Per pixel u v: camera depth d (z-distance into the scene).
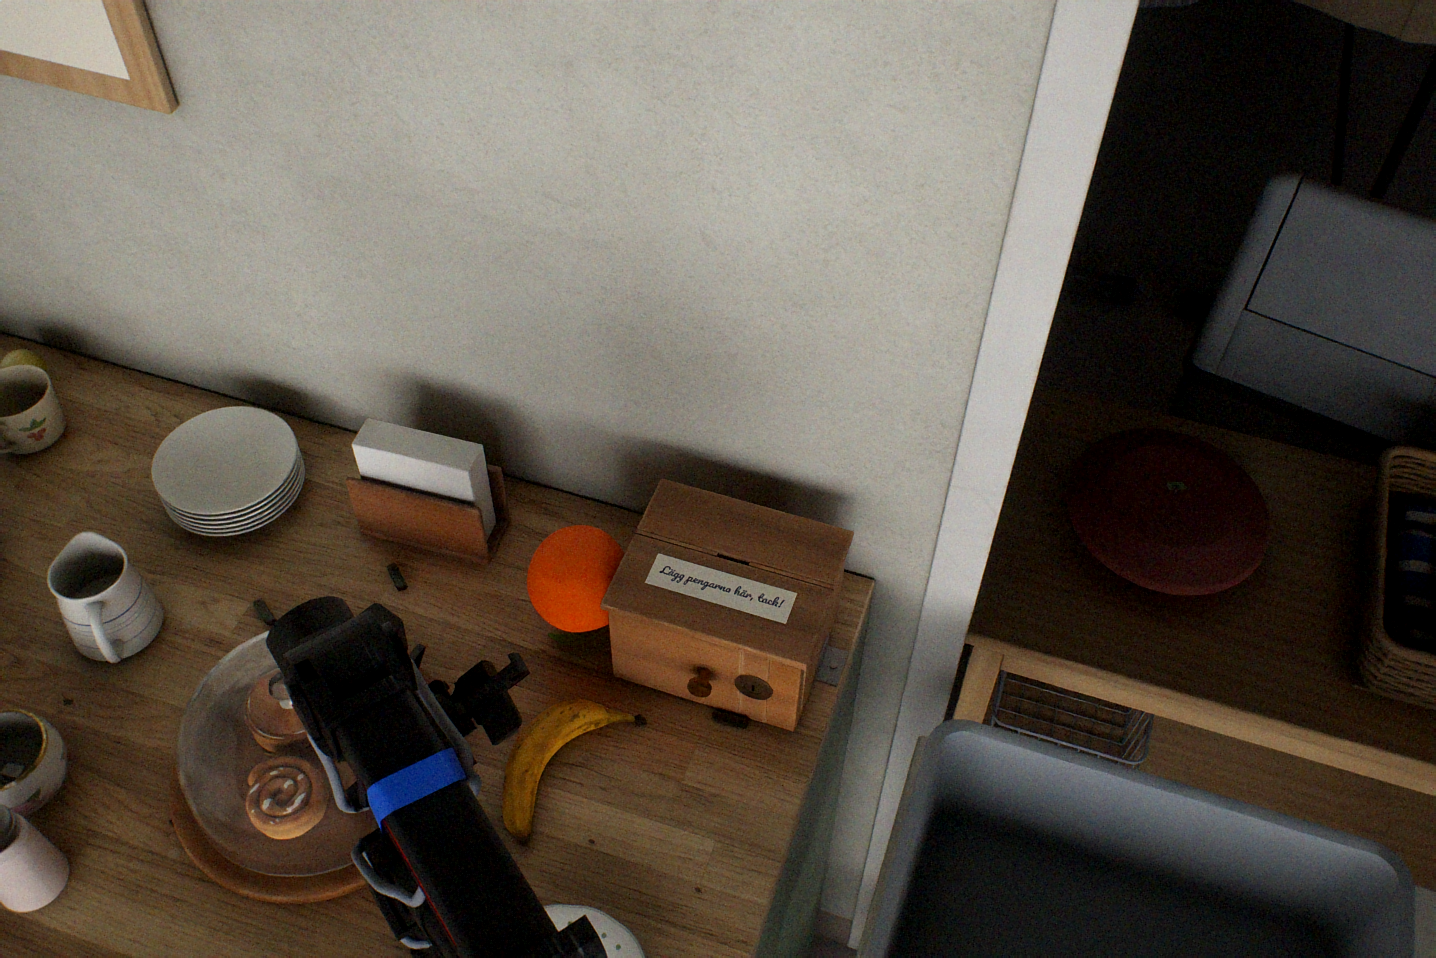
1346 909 1.231
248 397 1.515
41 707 1.268
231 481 1.391
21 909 1.136
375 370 1.402
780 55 0.973
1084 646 1.671
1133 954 1.248
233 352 1.462
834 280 1.111
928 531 1.302
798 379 1.208
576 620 1.248
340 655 0.875
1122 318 2.950
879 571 1.372
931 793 1.251
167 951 1.126
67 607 1.246
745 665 1.206
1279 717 1.613
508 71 1.064
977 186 1.000
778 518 1.267
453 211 1.196
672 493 1.283
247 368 1.475
